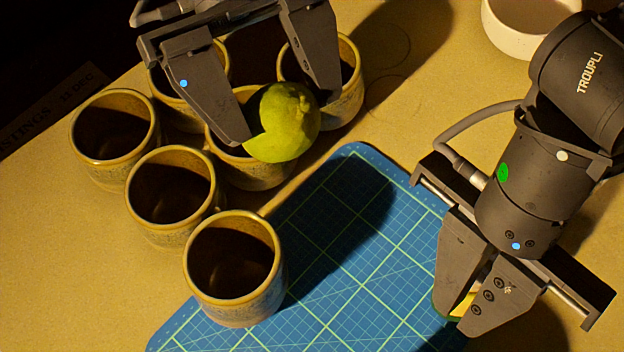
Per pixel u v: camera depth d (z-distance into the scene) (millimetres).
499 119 923
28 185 914
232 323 769
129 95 882
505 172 548
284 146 615
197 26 635
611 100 482
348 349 784
